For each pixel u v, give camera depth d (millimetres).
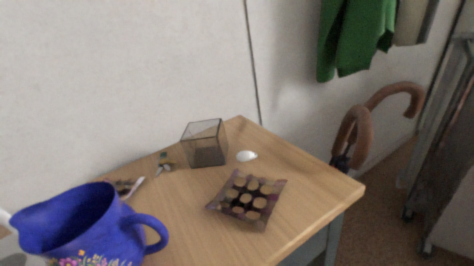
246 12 516
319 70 674
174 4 435
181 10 446
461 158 708
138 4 404
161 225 240
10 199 429
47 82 383
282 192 344
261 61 603
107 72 424
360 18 525
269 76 640
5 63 347
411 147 1458
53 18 353
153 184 425
